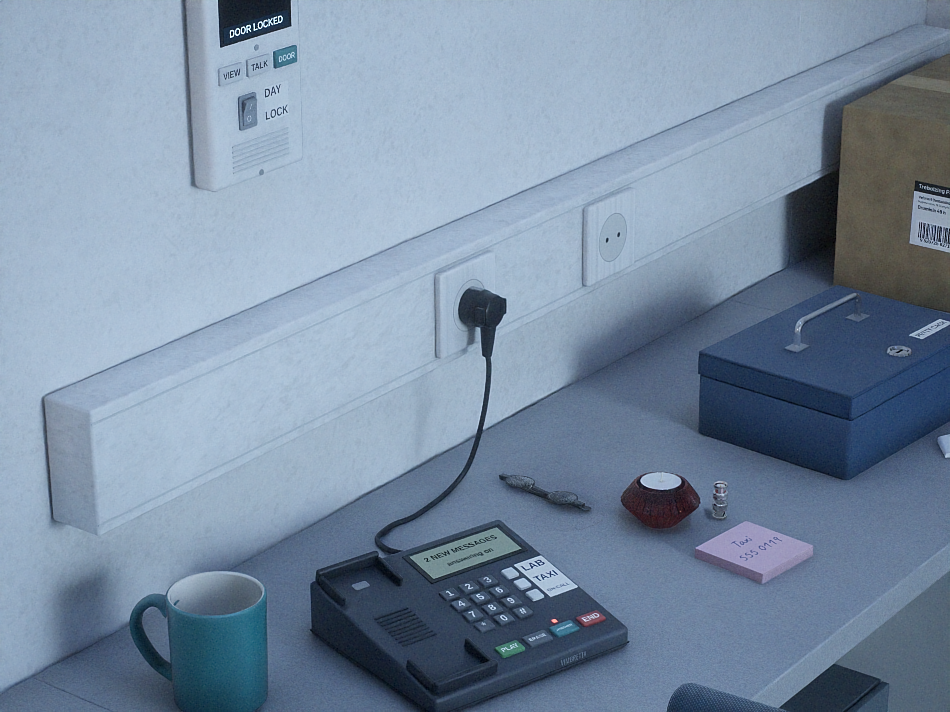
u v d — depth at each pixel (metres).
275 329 2.058
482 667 1.925
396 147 2.227
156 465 1.971
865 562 2.163
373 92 2.181
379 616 1.987
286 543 2.205
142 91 1.941
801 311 2.496
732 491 2.303
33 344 1.906
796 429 2.342
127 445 1.937
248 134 2.014
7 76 1.821
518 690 1.955
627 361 2.610
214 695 1.899
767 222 2.833
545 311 2.388
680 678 1.971
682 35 2.587
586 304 2.553
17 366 1.897
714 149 2.584
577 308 2.540
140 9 1.919
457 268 2.237
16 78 1.828
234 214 2.065
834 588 2.117
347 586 2.018
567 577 2.064
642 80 2.543
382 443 2.313
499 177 2.371
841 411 2.300
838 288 2.558
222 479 2.132
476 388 2.421
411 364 2.226
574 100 2.448
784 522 2.240
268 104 2.025
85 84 1.888
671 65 2.583
